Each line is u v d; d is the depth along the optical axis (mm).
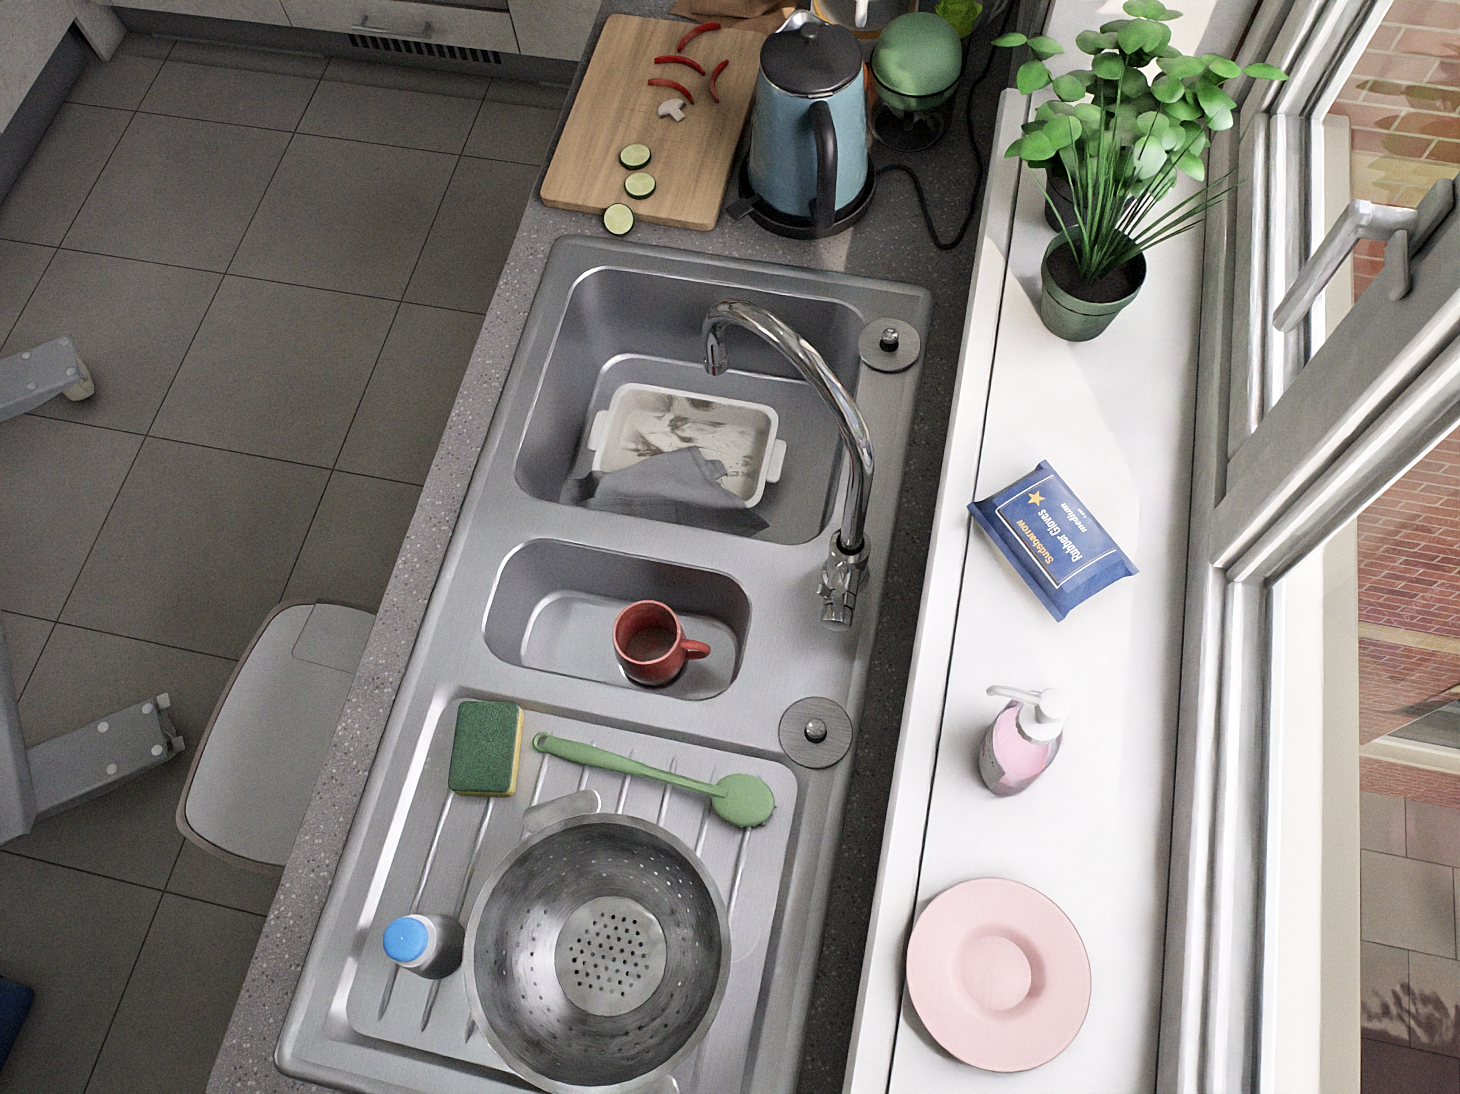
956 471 1080
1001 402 1109
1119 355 1125
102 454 2403
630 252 1418
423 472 2345
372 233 2617
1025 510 1006
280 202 2671
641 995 1047
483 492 1285
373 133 2748
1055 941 886
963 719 980
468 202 2642
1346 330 784
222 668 2186
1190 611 991
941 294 1371
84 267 2619
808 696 1167
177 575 2274
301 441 2391
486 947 1008
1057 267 1092
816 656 1185
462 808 1143
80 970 1963
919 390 1316
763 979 1060
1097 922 905
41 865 2043
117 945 1978
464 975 975
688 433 1501
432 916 1044
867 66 1533
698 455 1476
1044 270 1075
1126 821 937
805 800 1123
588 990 1051
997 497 1017
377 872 1114
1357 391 718
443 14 2562
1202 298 1143
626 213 1419
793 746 1141
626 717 1167
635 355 1563
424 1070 1037
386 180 2683
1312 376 833
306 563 2271
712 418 1498
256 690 1534
